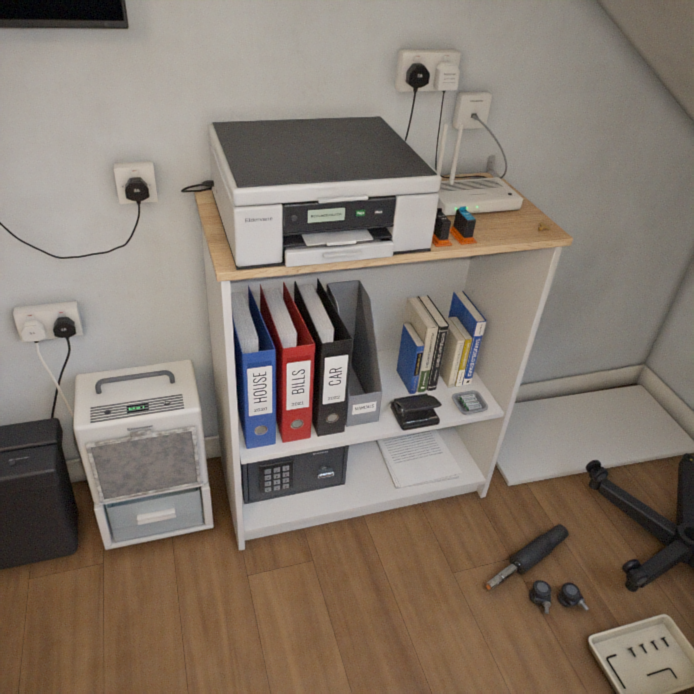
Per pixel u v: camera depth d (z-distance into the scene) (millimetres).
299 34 1409
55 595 1705
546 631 1717
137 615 1676
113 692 1524
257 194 1178
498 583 1780
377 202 1263
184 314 1759
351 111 1550
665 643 1706
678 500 2036
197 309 1762
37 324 1592
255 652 1620
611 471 2190
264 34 1388
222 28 1356
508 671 1625
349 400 1685
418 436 2116
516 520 2000
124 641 1620
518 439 2257
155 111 1417
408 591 1782
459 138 1520
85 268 1592
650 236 2111
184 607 1702
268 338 1533
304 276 1774
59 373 1756
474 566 1859
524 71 1621
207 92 1425
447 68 1487
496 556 1891
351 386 1872
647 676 1636
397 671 1606
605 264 2129
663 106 1812
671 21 1337
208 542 1863
